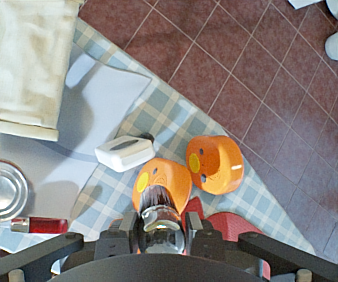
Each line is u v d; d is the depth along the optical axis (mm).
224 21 1645
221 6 1634
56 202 507
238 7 1676
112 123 536
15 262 111
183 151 594
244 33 1701
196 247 116
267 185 1831
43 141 493
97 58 520
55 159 503
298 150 1916
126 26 1437
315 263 109
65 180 511
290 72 1852
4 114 330
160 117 572
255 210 674
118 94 536
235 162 484
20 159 481
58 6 336
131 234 155
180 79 1563
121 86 538
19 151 479
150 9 1477
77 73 508
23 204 450
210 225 174
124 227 159
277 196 1870
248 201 664
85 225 529
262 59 1760
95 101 523
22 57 329
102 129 530
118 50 534
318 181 2012
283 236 714
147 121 562
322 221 2059
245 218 664
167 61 1529
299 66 1881
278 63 1810
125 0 1426
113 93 533
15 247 485
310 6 1899
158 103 568
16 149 477
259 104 1769
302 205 1965
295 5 1803
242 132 1732
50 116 344
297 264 109
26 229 465
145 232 162
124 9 1427
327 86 1994
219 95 1659
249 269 136
